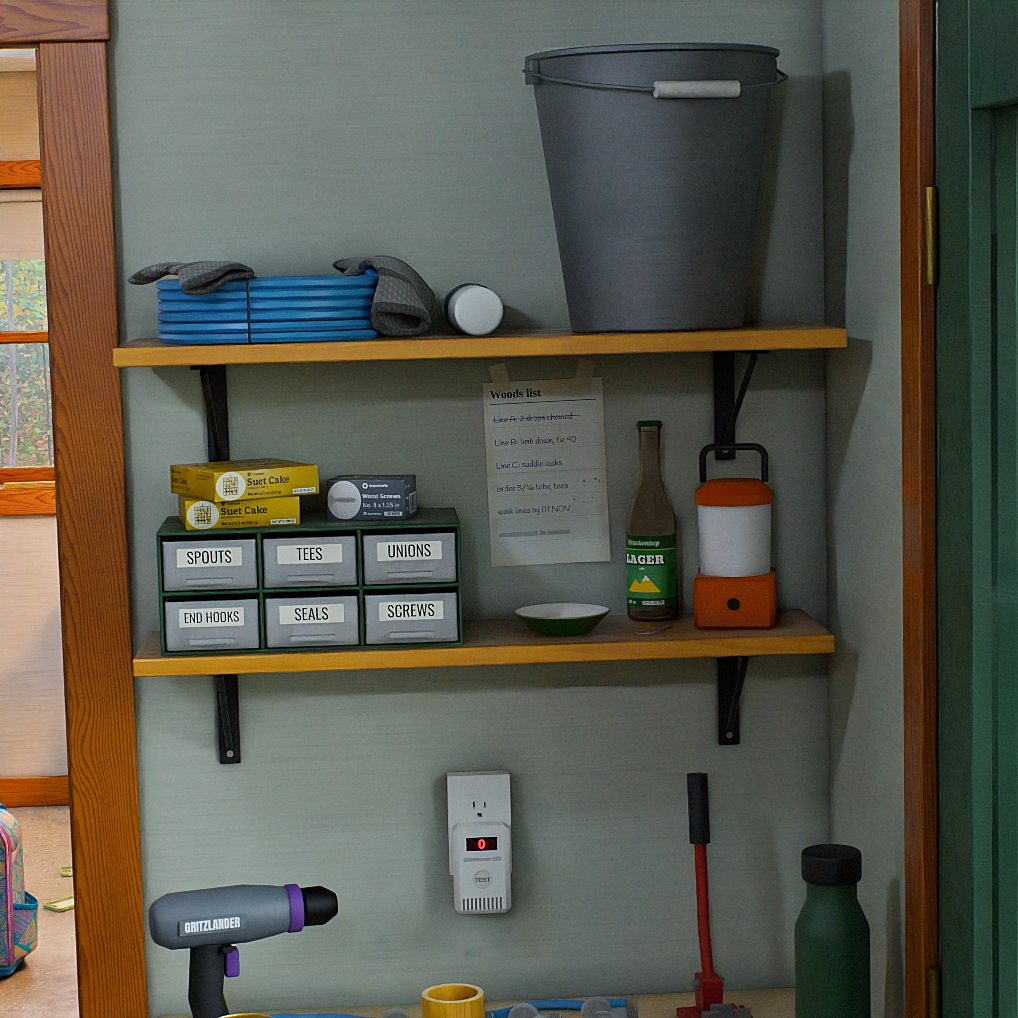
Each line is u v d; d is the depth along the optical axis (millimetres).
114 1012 2812
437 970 2849
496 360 2775
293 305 2488
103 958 2804
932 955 2320
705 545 2695
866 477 2588
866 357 2569
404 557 2607
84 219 2711
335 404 2769
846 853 2456
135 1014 2814
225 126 2727
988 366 2135
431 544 2608
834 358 2742
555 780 2833
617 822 2843
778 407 2802
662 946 2863
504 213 2758
